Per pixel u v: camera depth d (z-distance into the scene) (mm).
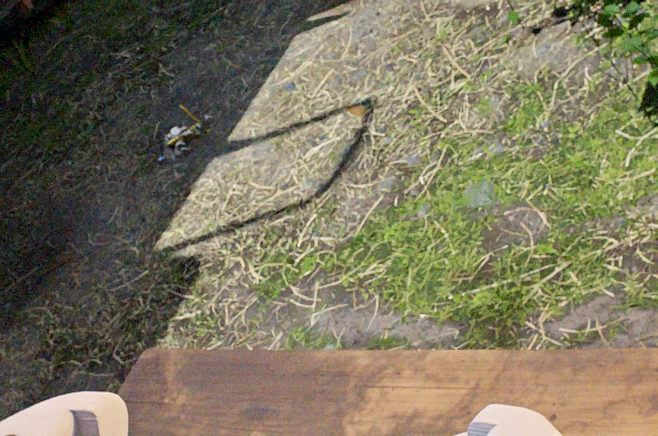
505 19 2405
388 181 2194
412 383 483
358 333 1918
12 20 3721
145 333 2234
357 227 2138
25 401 2274
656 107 1953
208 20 3183
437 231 2006
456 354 482
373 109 2407
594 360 442
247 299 2147
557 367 449
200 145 2674
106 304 2382
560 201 1906
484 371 467
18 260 2727
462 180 2081
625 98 2014
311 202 2273
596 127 1997
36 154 3124
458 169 2111
